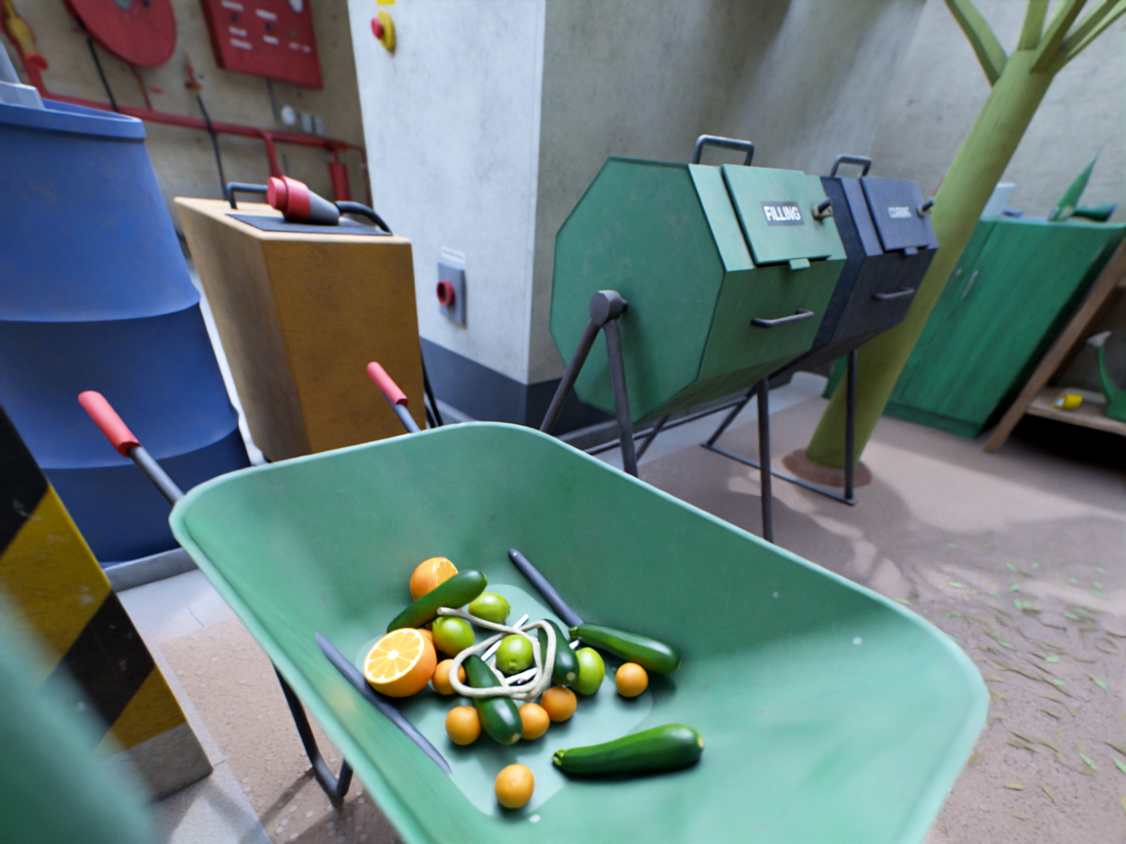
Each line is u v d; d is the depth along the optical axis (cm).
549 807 65.3
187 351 130.2
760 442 165.5
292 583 78.7
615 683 79.9
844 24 216.7
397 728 71.4
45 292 107.3
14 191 99.5
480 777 68.4
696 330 108.5
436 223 196.0
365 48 188.8
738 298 107.3
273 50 411.4
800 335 134.1
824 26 209.8
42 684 11.2
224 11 387.8
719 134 199.4
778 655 72.0
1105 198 256.0
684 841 50.4
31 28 341.5
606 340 116.4
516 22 146.0
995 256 252.9
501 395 206.5
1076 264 238.0
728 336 111.8
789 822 47.3
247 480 75.6
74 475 126.0
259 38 404.1
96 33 352.6
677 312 110.0
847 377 199.0
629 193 108.3
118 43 359.5
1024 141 266.0
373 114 198.2
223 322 164.9
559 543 95.4
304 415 150.9
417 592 85.4
